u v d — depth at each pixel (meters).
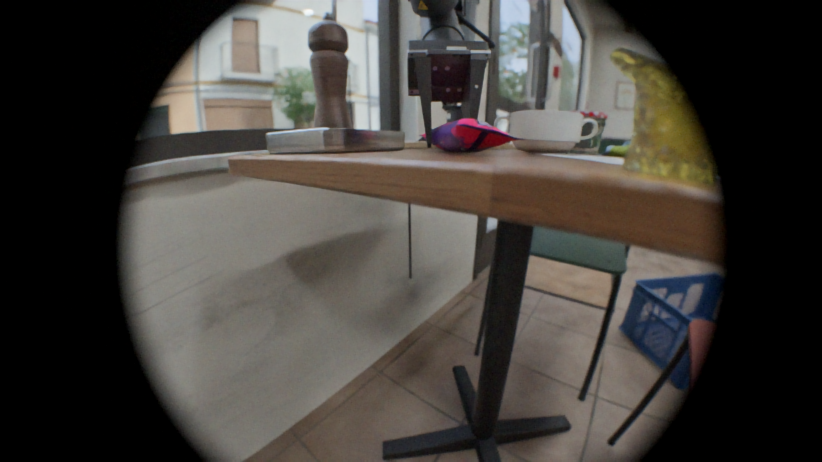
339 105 0.307
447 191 0.148
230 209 0.493
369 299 0.882
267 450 0.643
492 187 0.131
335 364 0.819
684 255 0.089
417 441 0.659
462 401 0.800
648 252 1.997
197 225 0.451
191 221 0.441
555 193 0.113
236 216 0.506
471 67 0.295
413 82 0.339
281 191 0.571
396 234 0.919
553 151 0.360
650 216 0.093
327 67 0.285
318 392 0.783
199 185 0.439
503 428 0.670
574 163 0.163
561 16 2.039
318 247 0.681
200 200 0.446
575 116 0.331
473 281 1.568
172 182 0.402
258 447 0.637
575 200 0.109
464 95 0.337
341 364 0.840
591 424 0.717
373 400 0.823
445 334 1.129
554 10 1.851
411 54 0.295
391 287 0.963
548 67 1.900
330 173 0.212
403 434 0.717
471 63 0.293
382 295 0.932
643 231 0.096
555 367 0.944
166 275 0.421
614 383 0.852
